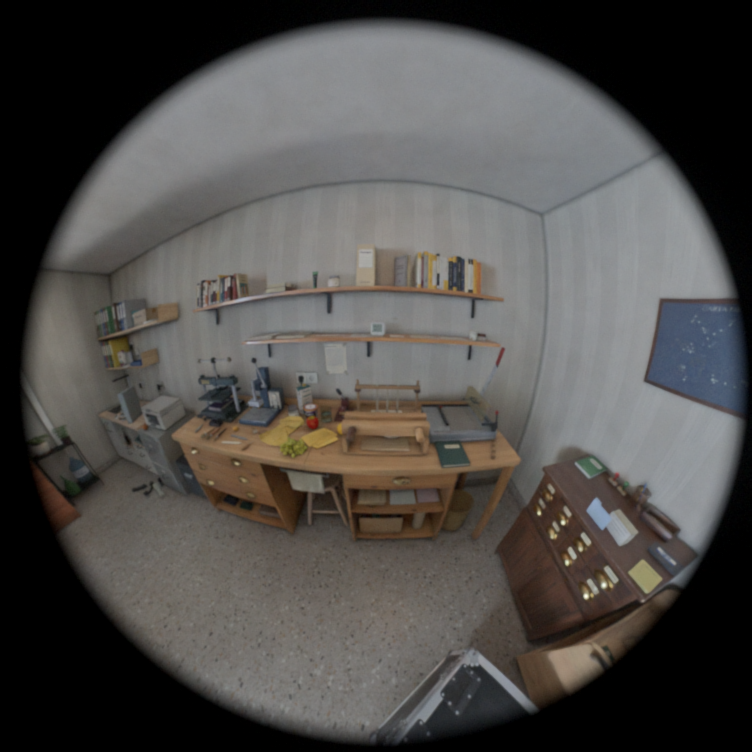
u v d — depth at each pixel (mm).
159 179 448
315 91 306
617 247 555
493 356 1528
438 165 844
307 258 1306
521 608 612
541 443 1459
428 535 1346
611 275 655
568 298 1096
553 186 695
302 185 1054
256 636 503
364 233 1255
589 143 316
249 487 1155
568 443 1122
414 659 491
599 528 433
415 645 569
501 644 488
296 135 525
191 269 1248
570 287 1049
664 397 415
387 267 1338
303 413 1502
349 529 1481
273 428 1297
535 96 238
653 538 285
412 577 1059
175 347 1485
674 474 323
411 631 657
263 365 1557
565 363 1214
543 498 850
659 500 355
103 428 1187
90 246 578
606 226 575
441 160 785
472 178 921
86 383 994
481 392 1474
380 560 1208
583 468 771
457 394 1627
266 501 1187
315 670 411
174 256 1175
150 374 1579
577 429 1048
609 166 363
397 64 227
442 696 219
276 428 1296
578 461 834
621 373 685
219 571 817
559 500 719
